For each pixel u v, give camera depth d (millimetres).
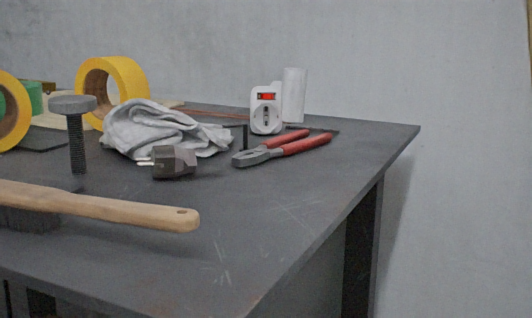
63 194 419
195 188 545
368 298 885
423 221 955
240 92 1063
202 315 319
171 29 1101
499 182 877
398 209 971
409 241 977
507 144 856
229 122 869
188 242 418
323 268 1078
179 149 570
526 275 895
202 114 928
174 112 695
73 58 1250
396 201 969
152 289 348
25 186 439
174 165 563
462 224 924
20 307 1616
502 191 879
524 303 909
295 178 582
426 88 893
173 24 1095
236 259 391
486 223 904
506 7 807
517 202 872
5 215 440
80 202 403
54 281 356
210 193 531
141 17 1128
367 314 894
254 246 413
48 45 1277
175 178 577
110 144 677
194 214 374
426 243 963
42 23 1268
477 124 870
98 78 812
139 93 772
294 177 585
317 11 946
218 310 324
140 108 704
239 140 749
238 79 1057
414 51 886
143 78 783
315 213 481
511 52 820
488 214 899
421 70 889
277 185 558
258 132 782
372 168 622
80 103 547
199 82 1102
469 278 942
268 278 363
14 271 372
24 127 679
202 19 1060
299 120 869
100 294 341
